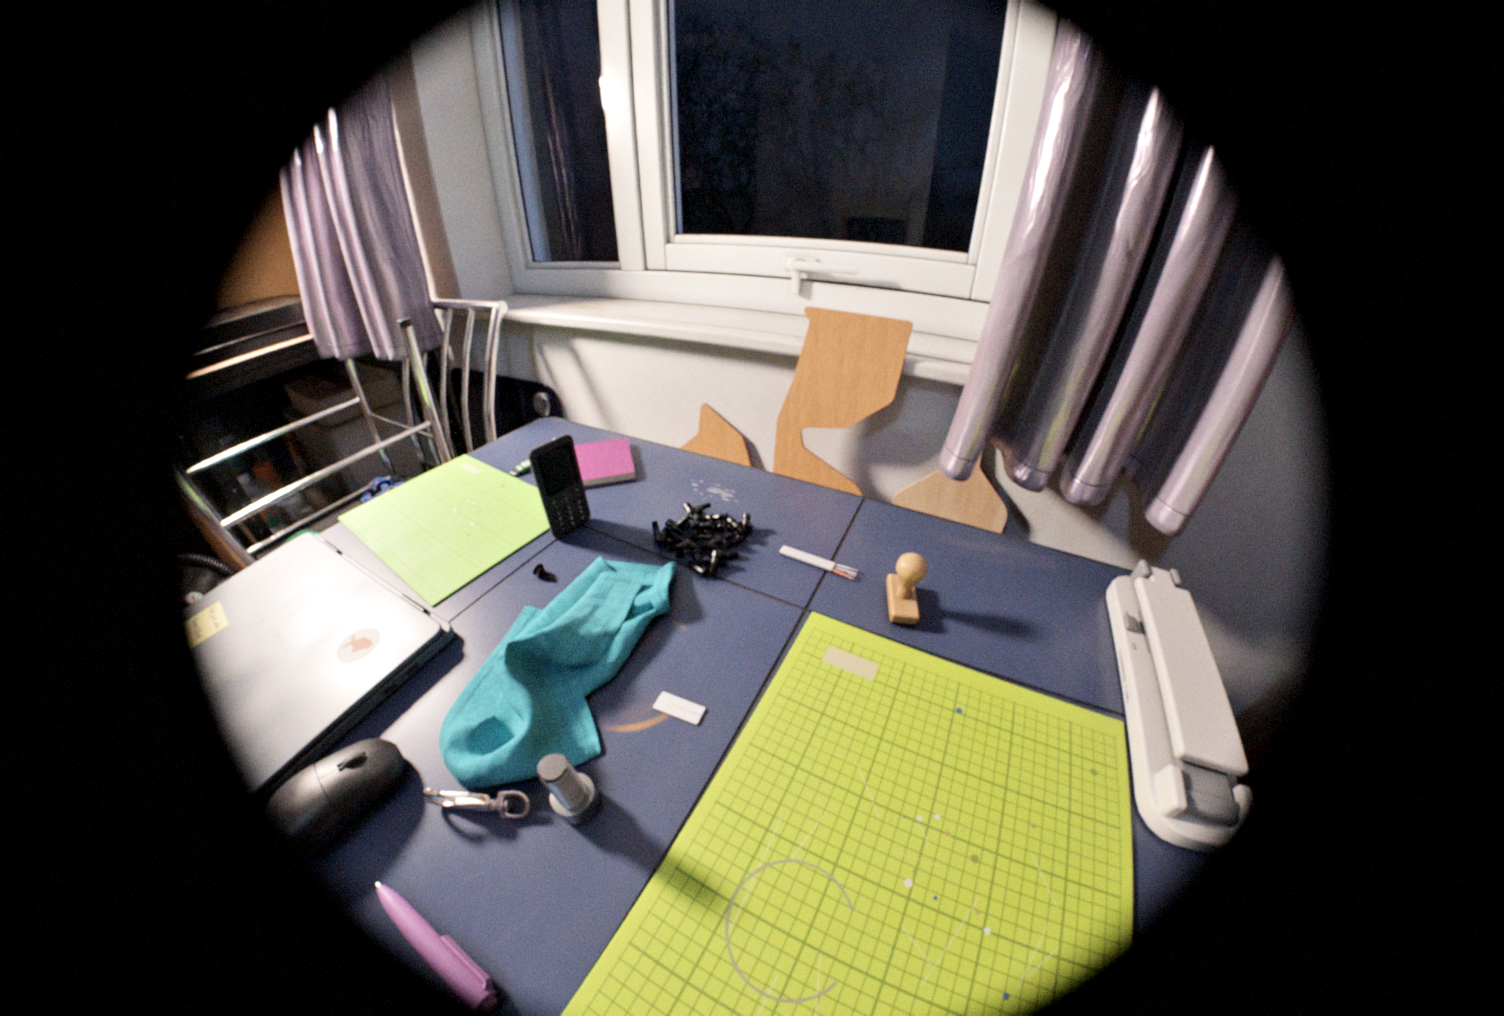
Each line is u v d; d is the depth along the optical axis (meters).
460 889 0.229
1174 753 0.264
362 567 0.450
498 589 0.452
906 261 0.675
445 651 0.382
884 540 0.534
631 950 0.211
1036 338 0.477
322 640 0.353
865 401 0.628
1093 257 0.345
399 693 0.341
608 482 0.630
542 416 1.030
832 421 0.665
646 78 0.675
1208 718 0.274
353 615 0.381
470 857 0.246
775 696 0.357
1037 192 0.322
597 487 0.622
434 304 0.883
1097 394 0.448
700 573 0.472
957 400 0.610
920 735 0.327
